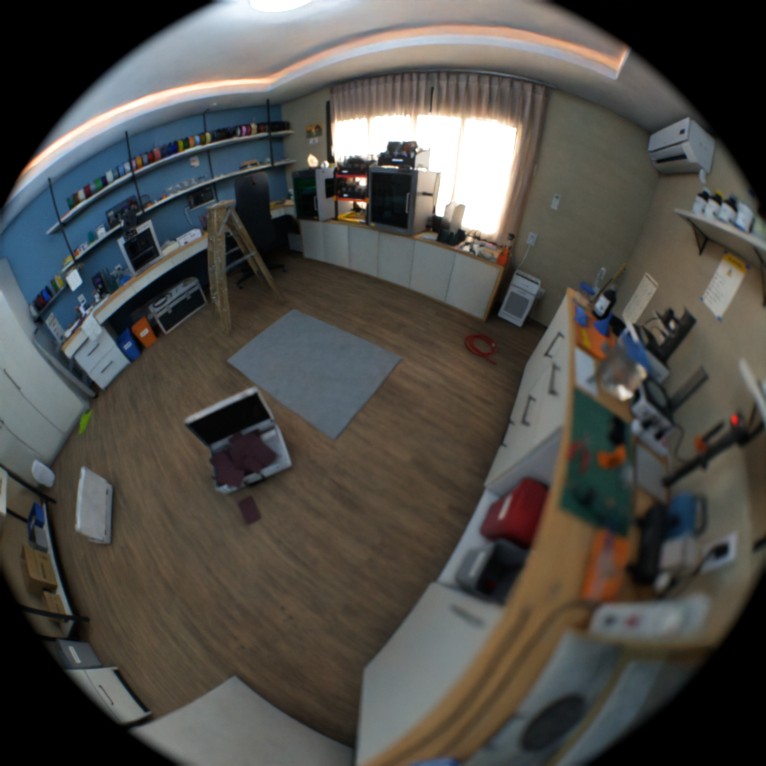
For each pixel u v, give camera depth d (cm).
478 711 14.6
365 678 49.2
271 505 110.6
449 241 179.6
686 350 46.0
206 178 163.5
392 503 115.8
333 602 83.9
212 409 102.3
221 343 183.1
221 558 88.9
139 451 116.0
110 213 82.1
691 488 27.7
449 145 136.5
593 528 36.5
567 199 121.0
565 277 171.7
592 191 100.1
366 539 104.2
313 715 39.5
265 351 176.6
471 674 21.2
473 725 12.0
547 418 75.2
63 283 67.5
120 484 97.6
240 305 218.9
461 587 82.2
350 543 102.6
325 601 83.9
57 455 86.4
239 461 113.4
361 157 166.5
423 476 124.9
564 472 45.8
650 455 44.7
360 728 20.0
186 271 220.0
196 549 88.4
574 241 143.1
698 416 33.7
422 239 186.4
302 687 51.4
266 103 131.8
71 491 75.5
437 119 122.0
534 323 219.3
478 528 99.1
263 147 190.2
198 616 64.7
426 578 92.7
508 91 67.8
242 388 154.8
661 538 23.2
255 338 185.9
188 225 185.9
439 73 77.9
